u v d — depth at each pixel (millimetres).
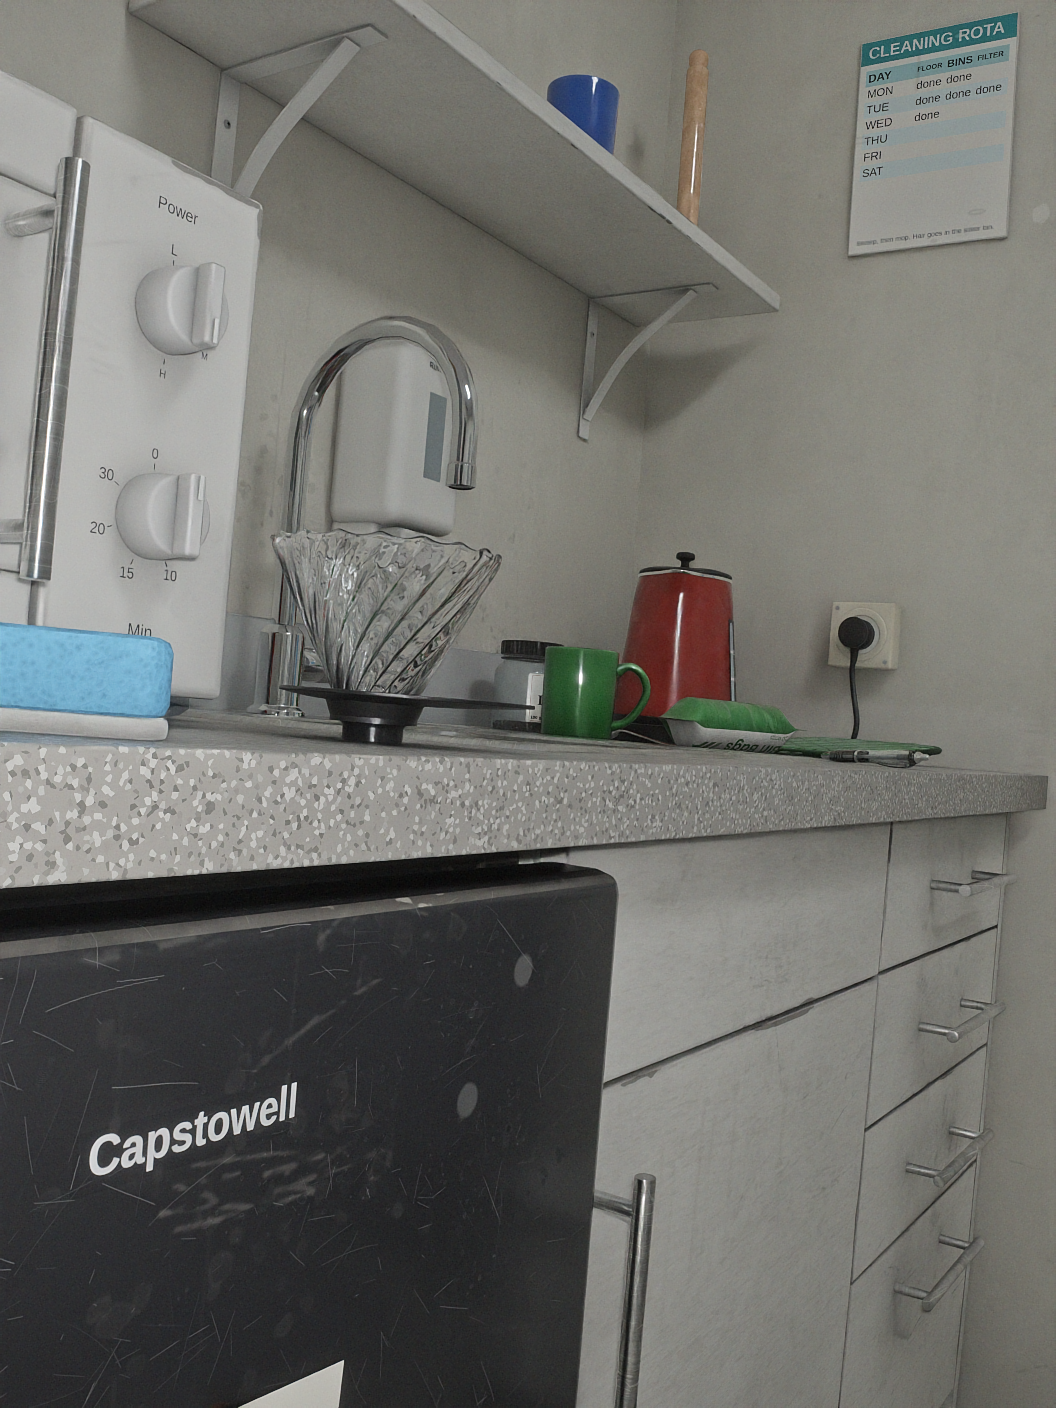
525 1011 565
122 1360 384
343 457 1283
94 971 368
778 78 1757
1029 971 1520
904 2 1661
